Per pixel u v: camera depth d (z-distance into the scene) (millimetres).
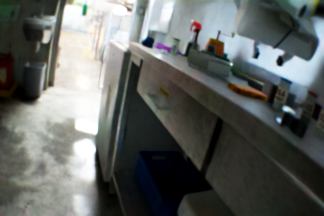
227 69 750
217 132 425
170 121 592
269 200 271
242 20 323
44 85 2429
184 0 1712
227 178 367
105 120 1362
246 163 329
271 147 268
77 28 11782
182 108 539
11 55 2062
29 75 2026
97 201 1179
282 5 234
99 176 1401
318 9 598
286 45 334
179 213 771
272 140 268
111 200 1229
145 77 810
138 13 2581
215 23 1304
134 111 1218
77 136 1775
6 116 1568
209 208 733
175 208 944
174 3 1887
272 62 879
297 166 221
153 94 691
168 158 1284
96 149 1694
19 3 1864
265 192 282
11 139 1329
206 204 751
